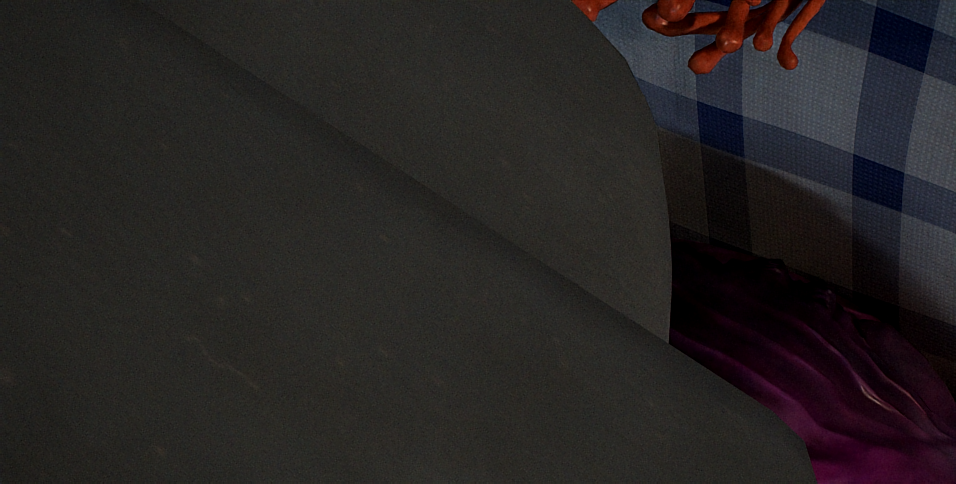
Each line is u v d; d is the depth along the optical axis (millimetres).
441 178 60
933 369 396
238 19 58
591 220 64
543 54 70
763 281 376
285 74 58
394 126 60
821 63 379
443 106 62
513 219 61
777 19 312
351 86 60
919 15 353
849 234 407
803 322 365
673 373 53
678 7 306
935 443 364
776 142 403
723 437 52
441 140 61
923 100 367
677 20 308
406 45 64
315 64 59
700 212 434
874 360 373
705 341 357
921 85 365
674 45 404
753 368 353
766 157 408
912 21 355
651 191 69
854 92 378
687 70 406
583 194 65
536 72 69
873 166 388
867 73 372
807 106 389
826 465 345
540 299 50
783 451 54
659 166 72
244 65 56
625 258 64
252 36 58
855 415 358
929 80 363
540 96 68
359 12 63
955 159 372
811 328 365
